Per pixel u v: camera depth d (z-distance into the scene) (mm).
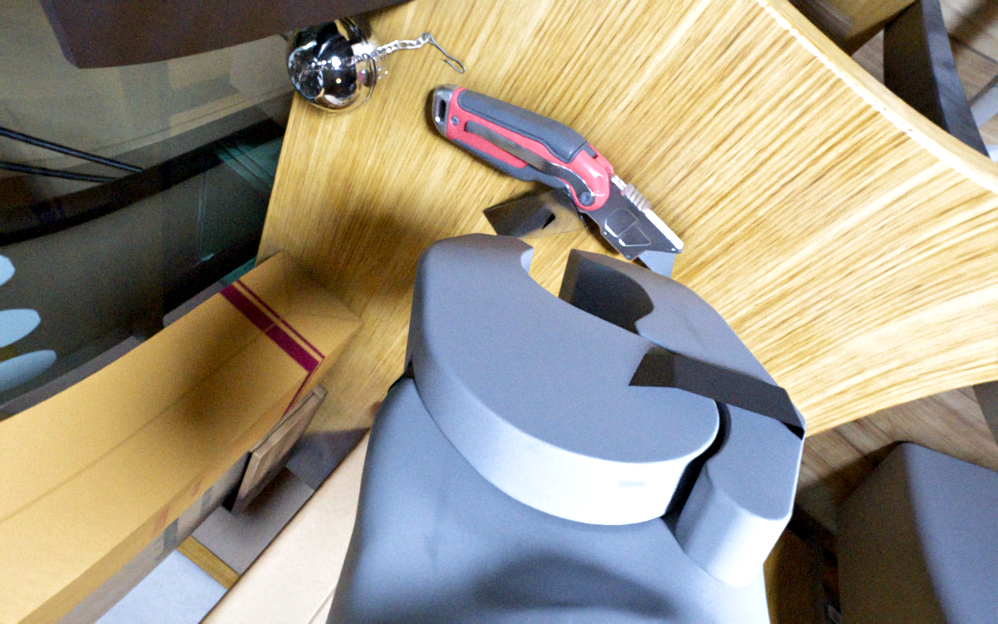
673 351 96
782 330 288
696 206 271
